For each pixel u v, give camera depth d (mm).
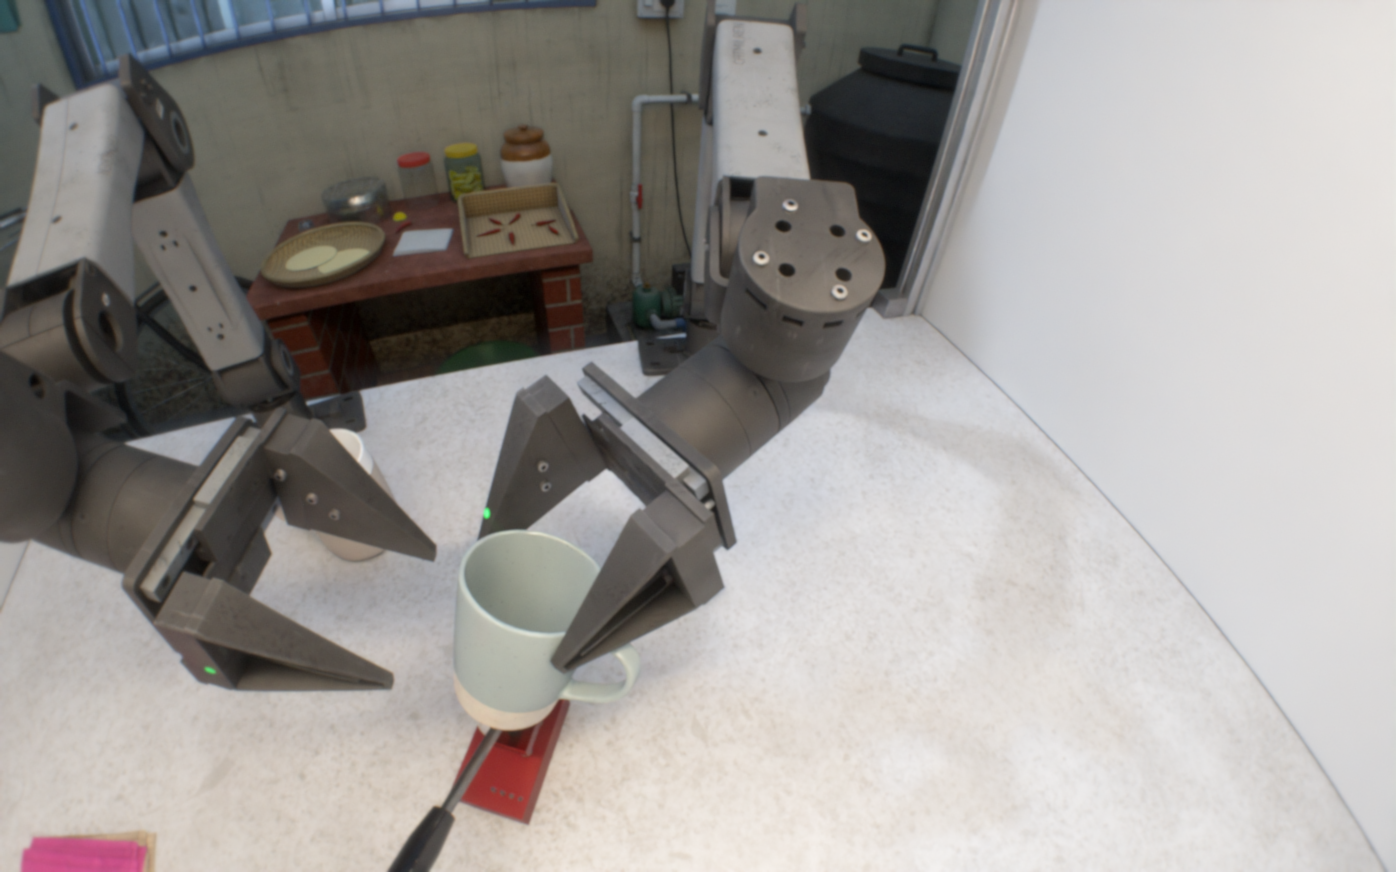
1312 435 373
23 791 318
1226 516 469
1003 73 611
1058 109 555
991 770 402
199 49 1208
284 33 1254
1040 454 668
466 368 2069
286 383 565
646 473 251
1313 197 328
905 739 424
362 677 231
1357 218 297
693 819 381
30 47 953
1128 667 461
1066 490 625
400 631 475
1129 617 500
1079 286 599
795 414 290
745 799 391
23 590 453
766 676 463
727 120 343
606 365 756
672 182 1996
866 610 509
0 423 143
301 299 1274
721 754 416
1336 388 345
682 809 385
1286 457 400
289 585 498
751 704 445
